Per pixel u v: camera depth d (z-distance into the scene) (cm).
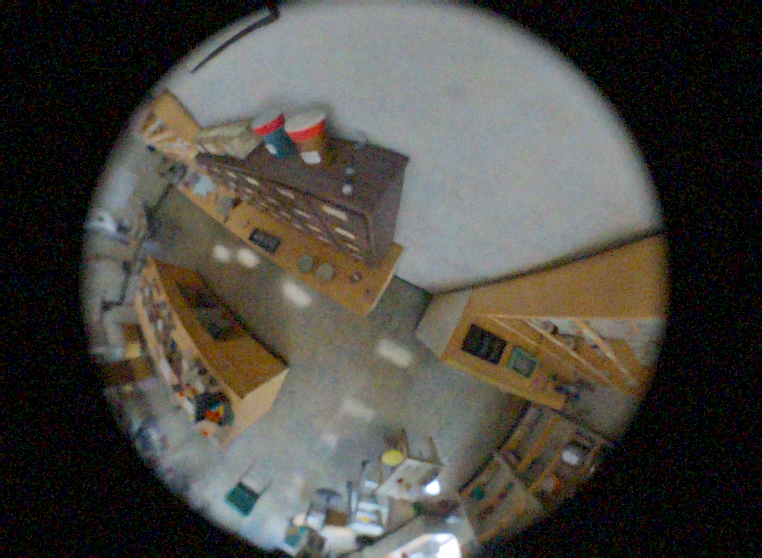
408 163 35.8
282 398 156.9
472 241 53.4
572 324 34.8
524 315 40.7
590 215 16.5
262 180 39.9
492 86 11.6
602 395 58.2
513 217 33.0
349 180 32.1
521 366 74.7
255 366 121.9
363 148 35.9
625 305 10.9
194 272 179.9
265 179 38.9
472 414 144.9
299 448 141.4
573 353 37.2
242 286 185.8
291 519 91.9
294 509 108.1
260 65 16.0
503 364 76.6
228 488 107.7
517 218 32.4
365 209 31.9
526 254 40.5
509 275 56.5
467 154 26.2
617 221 11.9
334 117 30.7
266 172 36.2
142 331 177.3
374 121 28.6
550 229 27.4
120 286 186.8
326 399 156.6
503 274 58.8
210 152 41.4
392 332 169.5
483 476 106.8
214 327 148.0
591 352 38.5
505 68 8.1
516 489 66.9
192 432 135.1
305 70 18.1
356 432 147.1
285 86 22.7
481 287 78.9
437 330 108.4
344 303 87.6
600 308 16.5
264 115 25.6
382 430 146.9
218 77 17.1
